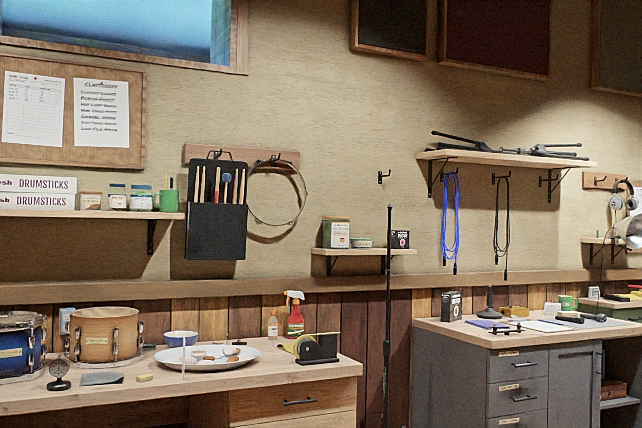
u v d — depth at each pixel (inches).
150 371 85.04
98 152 97.60
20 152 92.57
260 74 110.54
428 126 127.43
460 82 131.12
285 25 112.66
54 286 93.68
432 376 119.21
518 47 135.57
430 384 119.75
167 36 165.88
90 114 96.98
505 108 136.92
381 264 122.45
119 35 163.40
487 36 131.53
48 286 93.30
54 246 95.40
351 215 119.33
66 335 96.23
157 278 102.59
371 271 121.50
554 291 144.18
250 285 108.01
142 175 101.33
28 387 76.10
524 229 139.83
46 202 90.28
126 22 157.24
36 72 93.46
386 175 119.66
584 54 148.12
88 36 162.67
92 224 97.88
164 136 102.90
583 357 115.52
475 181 133.23
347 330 119.08
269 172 111.50
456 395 112.48
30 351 79.83
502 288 136.81
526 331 113.59
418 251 126.58
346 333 118.98
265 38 110.91
